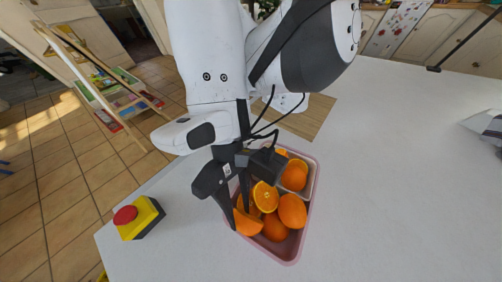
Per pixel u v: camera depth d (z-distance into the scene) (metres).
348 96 0.618
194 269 0.263
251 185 0.362
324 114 0.525
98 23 2.389
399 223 0.299
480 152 0.406
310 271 0.255
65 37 0.754
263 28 0.135
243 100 0.150
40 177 1.340
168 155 1.455
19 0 1.717
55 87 2.582
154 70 2.930
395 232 0.289
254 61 0.153
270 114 0.537
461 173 0.367
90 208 1.132
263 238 0.284
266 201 0.277
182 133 0.106
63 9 2.013
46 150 1.564
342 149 0.431
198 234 0.299
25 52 2.034
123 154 1.485
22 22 1.922
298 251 0.223
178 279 0.255
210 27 0.113
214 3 0.111
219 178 0.169
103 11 3.749
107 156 1.476
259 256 0.272
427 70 0.747
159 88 2.410
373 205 0.324
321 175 0.377
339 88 0.665
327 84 0.135
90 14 2.265
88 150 1.540
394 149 0.424
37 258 0.931
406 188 0.346
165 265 0.268
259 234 0.290
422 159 0.398
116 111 1.079
